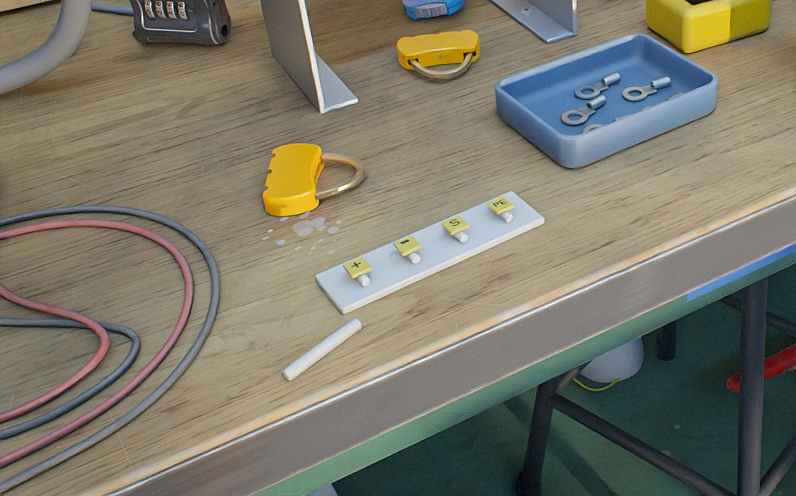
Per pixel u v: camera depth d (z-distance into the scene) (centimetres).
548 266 47.9
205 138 58.0
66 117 60.3
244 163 55.8
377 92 61.9
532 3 71.1
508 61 64.8
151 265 48.6
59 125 59.6
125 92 62.6
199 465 39.5
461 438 125.8
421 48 64.0
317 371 42.6
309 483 47.2
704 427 126.4
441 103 60.6
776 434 125.2
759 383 89.4
